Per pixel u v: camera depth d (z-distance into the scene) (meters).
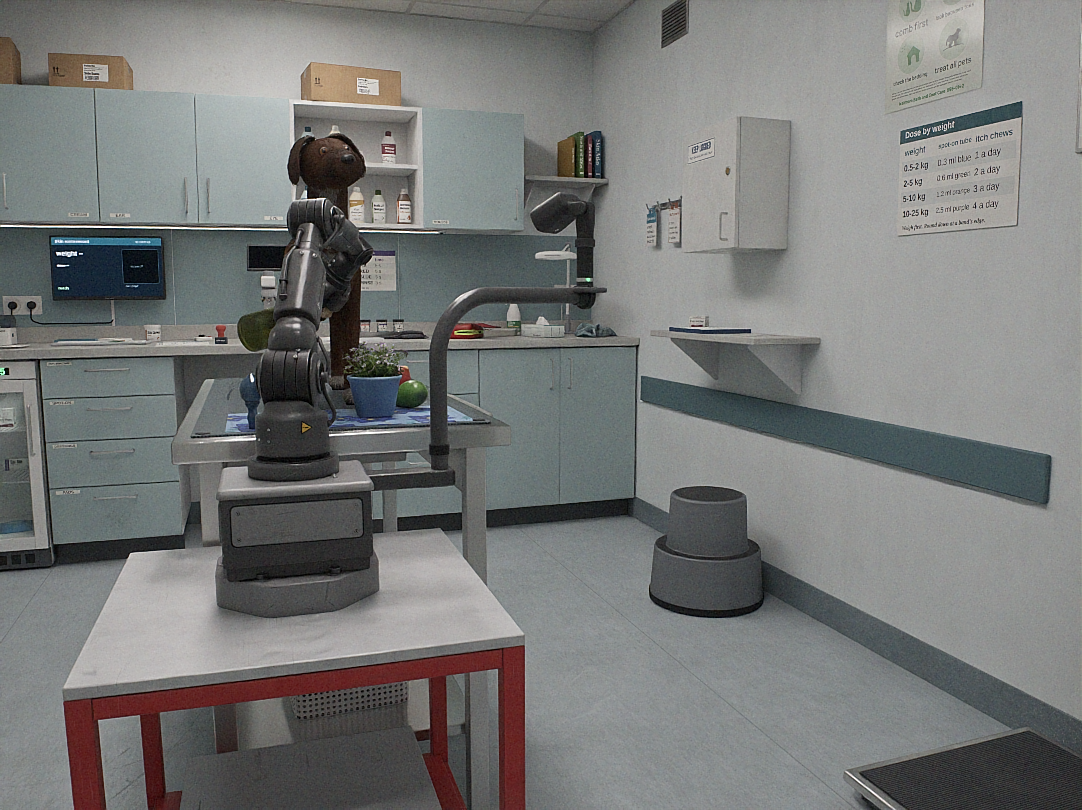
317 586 1.155
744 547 3.002
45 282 3.804
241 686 0.987
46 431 3.347
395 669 1.043
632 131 4.103
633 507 4.257
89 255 3.778
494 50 4.347
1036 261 2.016
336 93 3.843
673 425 3.831
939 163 2.286
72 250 3.753
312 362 1.198
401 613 1.161
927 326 2.362
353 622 1.128
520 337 4.137
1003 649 2.150
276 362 1.187
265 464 1.178
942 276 2.301
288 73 4.040
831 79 2.700
